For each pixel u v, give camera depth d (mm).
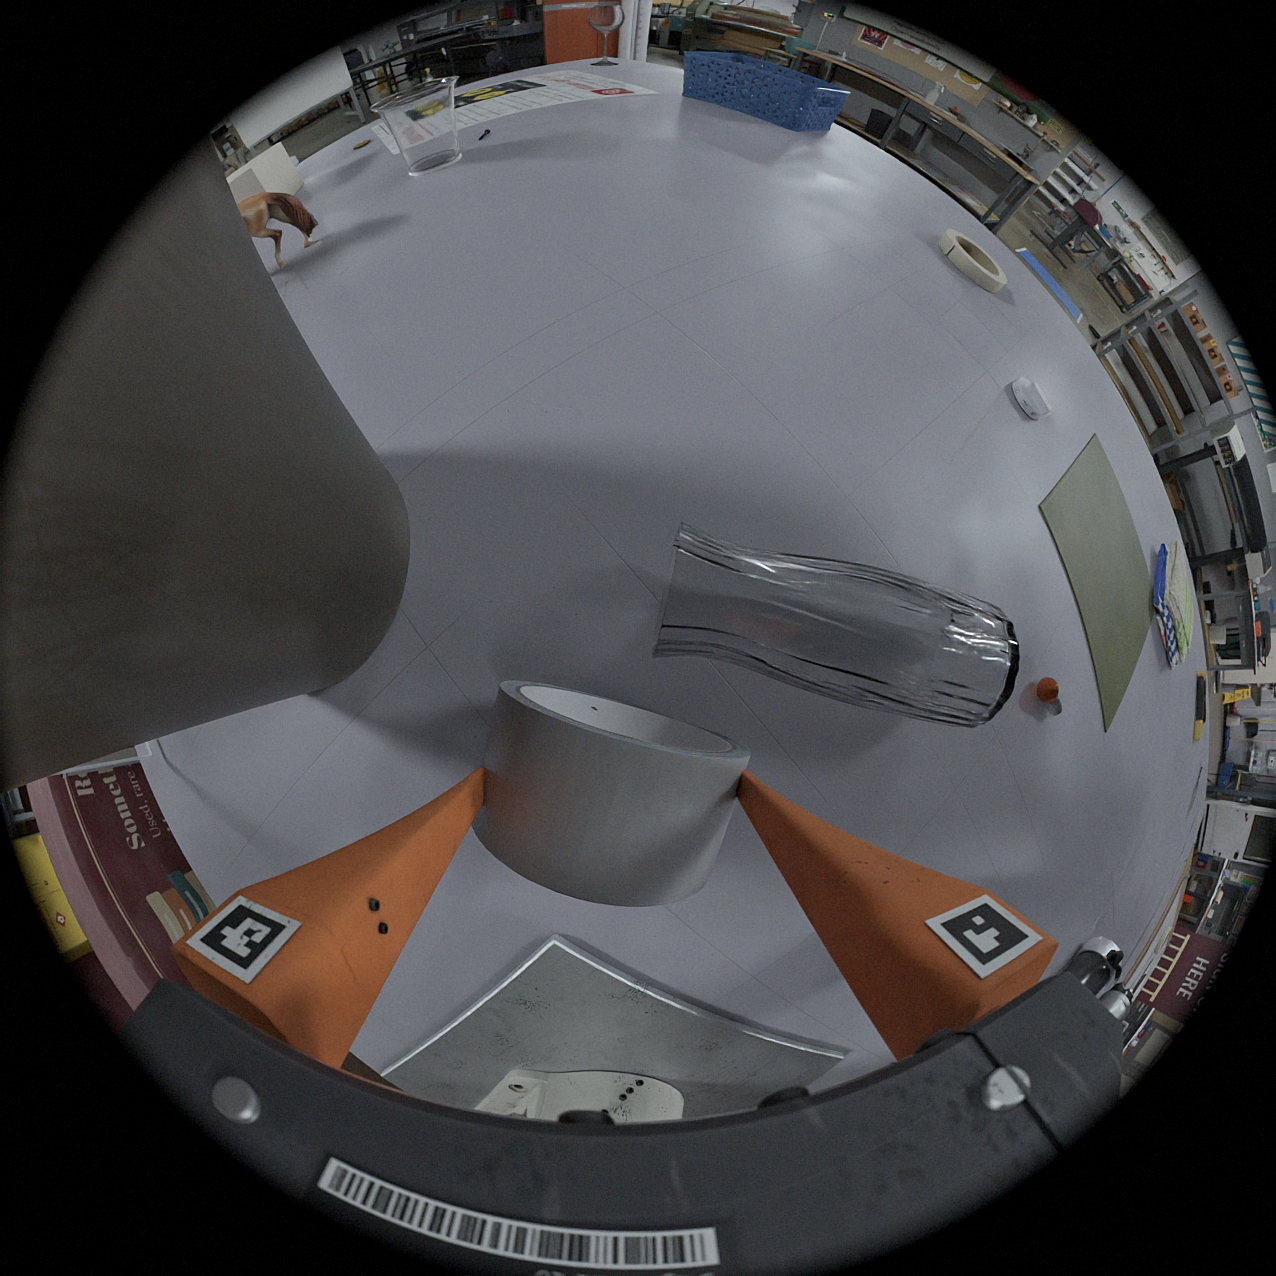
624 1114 161
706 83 278
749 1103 204
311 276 231
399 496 214
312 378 106
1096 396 305
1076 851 253
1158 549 300
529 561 231
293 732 213
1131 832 267
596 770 120
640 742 124
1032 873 246
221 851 197
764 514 242
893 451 253
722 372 247
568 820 119
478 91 276
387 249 238
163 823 692
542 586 231
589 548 234
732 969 224
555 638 230
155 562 54
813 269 263
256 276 54
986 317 284
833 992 227
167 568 59
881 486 250
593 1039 203
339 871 59
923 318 270
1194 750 305
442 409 232
